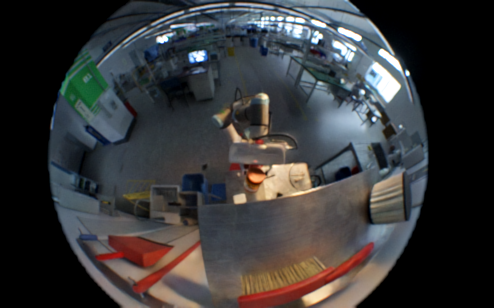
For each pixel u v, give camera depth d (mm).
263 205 181
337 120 2177
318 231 151
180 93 2537
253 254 144
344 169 1361
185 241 564
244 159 395
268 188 684
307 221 163
